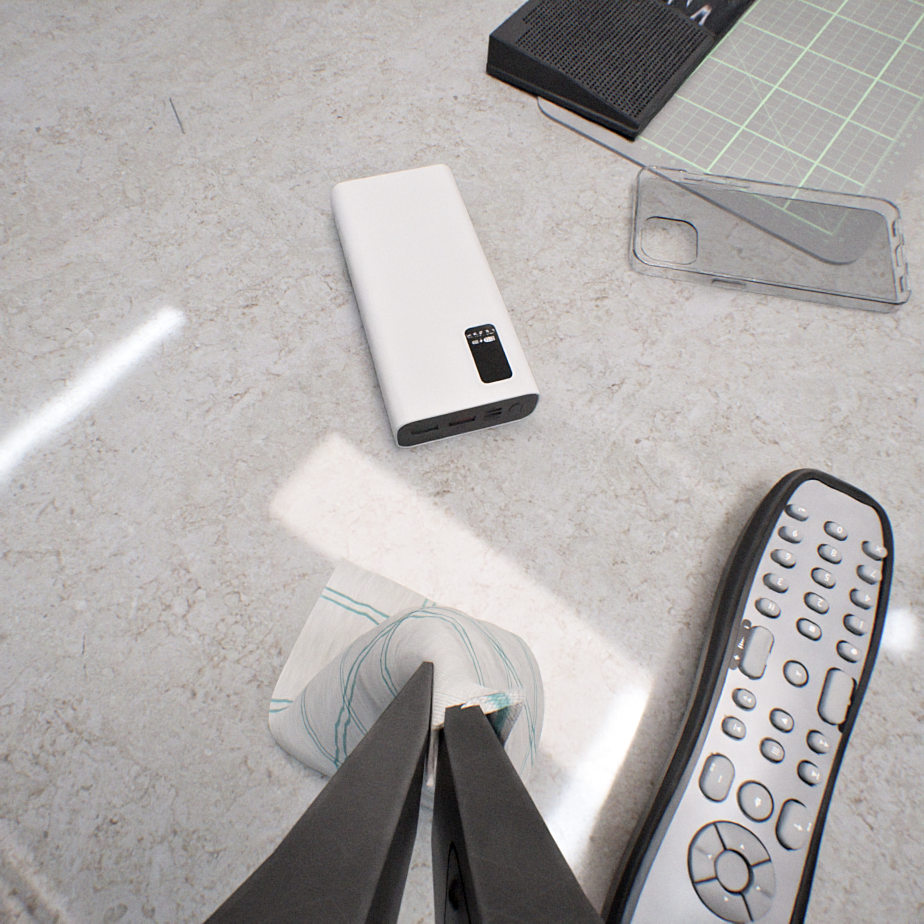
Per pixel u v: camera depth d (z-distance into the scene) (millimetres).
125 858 224
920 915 220
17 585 264
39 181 364
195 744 240
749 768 208
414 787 69
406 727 73
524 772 190
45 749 238
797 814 201
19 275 335
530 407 290
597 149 382
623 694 249
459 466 291
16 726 241
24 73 405
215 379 309
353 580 266
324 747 196
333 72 410
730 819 202
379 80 407
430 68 413
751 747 210
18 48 415
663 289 337
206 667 252
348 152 378
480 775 66
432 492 285
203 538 274
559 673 253
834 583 235
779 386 312
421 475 289
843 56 420
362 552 273
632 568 271
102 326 321
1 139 379
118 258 341
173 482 285
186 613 261
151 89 400
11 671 250
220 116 390
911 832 231
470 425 290
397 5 442
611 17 402
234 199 360
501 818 60
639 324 327
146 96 397
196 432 296
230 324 323
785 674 220
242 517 279
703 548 276
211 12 436
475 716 77
